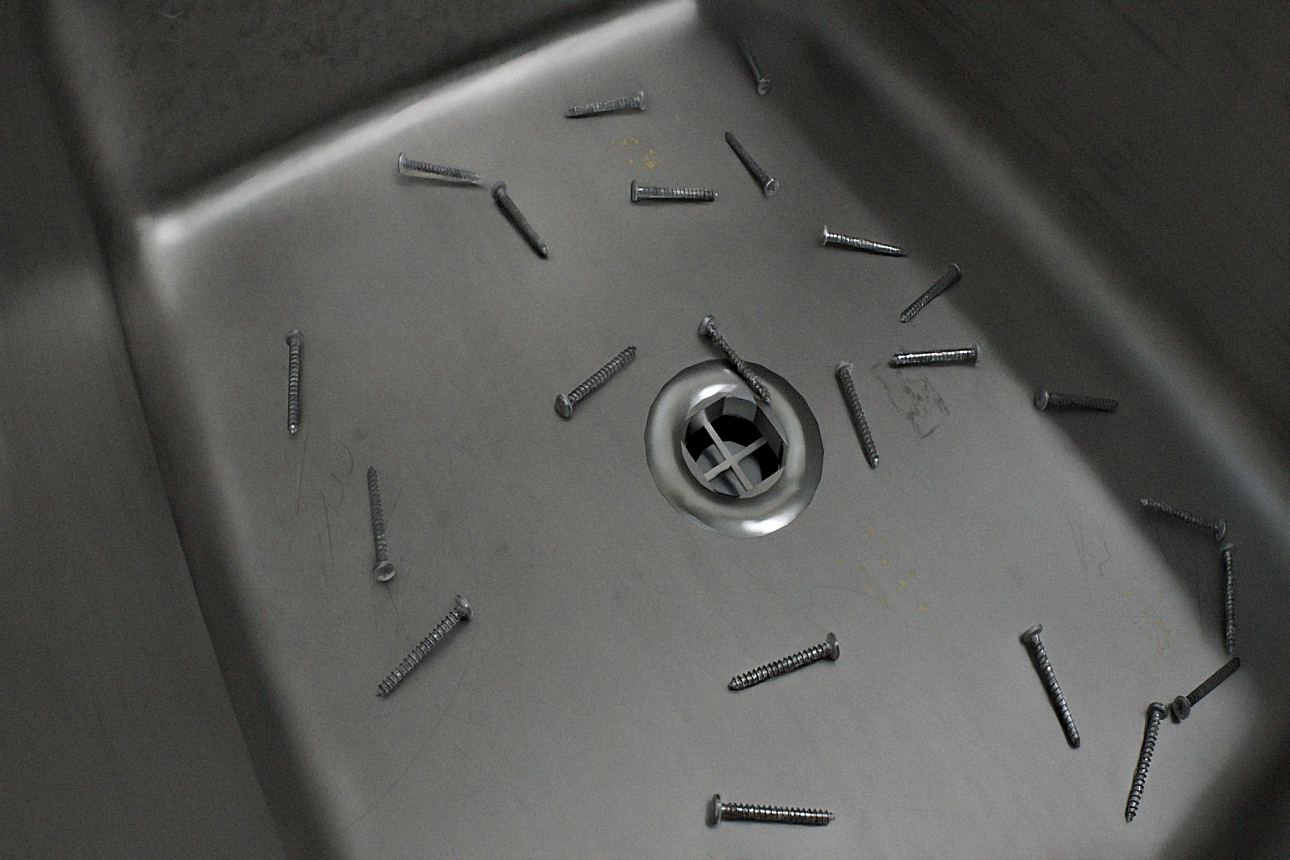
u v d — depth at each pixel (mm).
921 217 496
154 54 407
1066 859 325
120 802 132
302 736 333
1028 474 414
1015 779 341
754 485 429
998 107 495
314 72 469
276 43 445
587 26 547
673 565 384
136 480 285
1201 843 319
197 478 383
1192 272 418
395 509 390
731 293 460
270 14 433
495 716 348
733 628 371
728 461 424
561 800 333
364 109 495
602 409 421
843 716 354
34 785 98
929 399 433
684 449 413
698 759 343
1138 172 427
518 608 371
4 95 239
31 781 97
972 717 354
